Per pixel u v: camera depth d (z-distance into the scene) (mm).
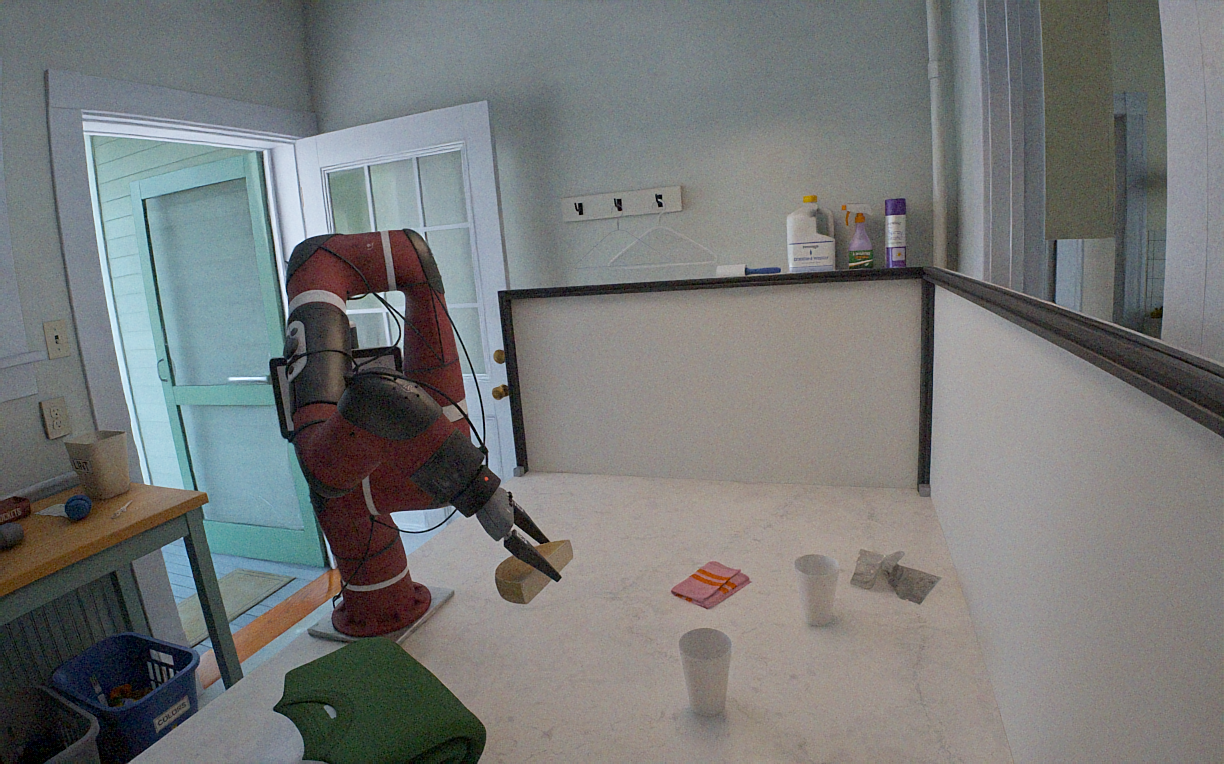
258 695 1049
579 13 2265
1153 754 408
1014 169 1523
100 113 1817
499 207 2394
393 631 1221
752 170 2193
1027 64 1469
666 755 881
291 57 2590
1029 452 799
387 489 1115
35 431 1651
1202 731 341
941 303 1500
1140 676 452
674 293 1857
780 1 2045
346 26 2581
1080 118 1691
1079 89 1675
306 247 987
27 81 1566
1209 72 532
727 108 2176
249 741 933
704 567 1394
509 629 1230
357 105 2641
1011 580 867
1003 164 1538
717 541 1536
